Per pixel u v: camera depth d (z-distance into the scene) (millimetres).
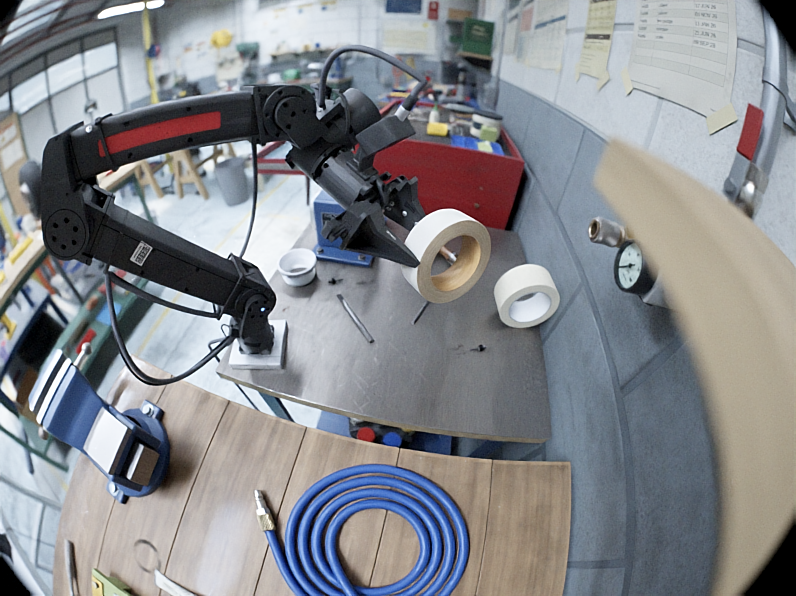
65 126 1985
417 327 513
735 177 75
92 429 187
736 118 80
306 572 198
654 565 87
